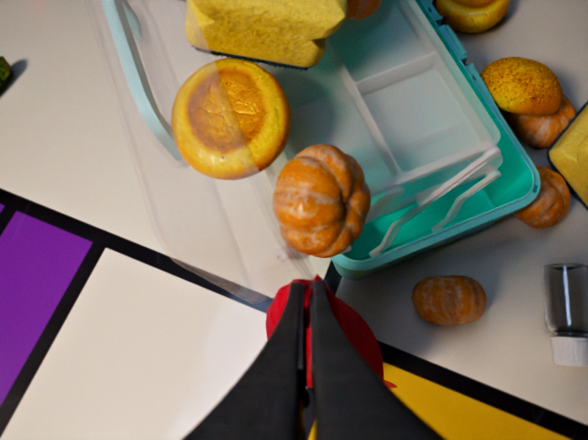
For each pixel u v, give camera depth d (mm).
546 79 398
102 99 530
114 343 433
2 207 492
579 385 392
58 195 491
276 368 126
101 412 413
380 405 113
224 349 424
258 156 260
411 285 431
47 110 530
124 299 447
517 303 418
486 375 400
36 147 514
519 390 394
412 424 108
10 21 581
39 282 460
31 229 480
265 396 118
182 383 417
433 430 106
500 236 440
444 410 393
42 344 438
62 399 420
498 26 523
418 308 387
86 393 420
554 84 400
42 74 548
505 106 405
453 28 526
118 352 430
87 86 537
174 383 417
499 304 419
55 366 430
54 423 413
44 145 514
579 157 393
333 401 115
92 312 445
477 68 506
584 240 433
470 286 370
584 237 434
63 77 545
